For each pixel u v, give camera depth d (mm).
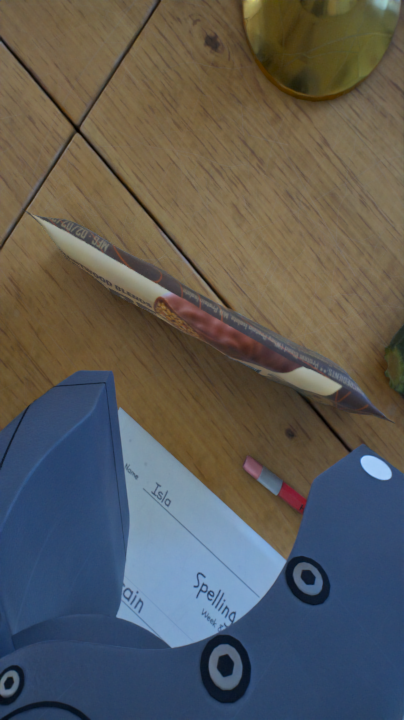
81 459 119
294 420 249
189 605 254
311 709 64
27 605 100
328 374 191
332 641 71
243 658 69
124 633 86
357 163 246
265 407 251
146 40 257
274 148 250
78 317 261
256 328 195
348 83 242
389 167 245
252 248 251
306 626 73
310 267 248
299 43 236
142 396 257
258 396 251
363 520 93
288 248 250
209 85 254
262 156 251
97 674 68
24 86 264
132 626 87
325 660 69
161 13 257
